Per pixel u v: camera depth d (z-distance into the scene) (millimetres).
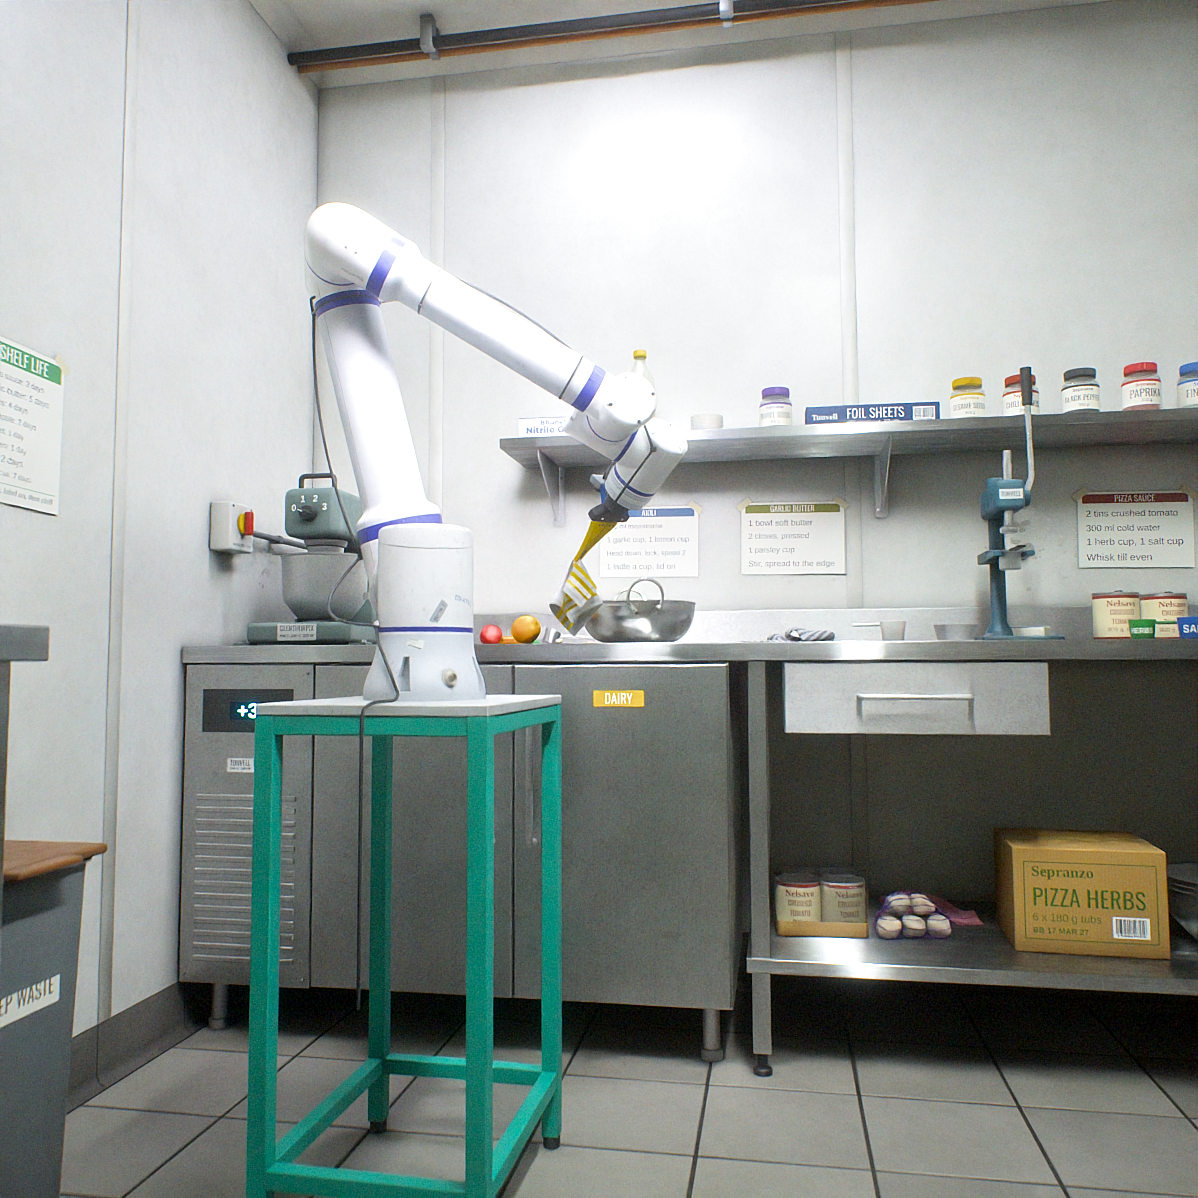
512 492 2927
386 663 1585
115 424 2133
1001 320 2717
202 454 2457
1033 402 2532
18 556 1855
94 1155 1754
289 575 2489
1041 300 2702
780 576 2775
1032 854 2139
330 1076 2087
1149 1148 1764
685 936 2106
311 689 2293
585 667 2182
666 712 2145
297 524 2492
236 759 2313
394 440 1815
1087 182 2702
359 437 1809
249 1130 1438
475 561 2933
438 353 2993
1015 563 2262
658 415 2866
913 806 2673
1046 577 2653
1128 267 2669
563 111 2978
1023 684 2026
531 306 2955
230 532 2471
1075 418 2396
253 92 2728
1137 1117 1884
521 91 3006
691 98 2912
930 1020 2400
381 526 1785
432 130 3045
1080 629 2605
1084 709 2615
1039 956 2098
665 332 2879
